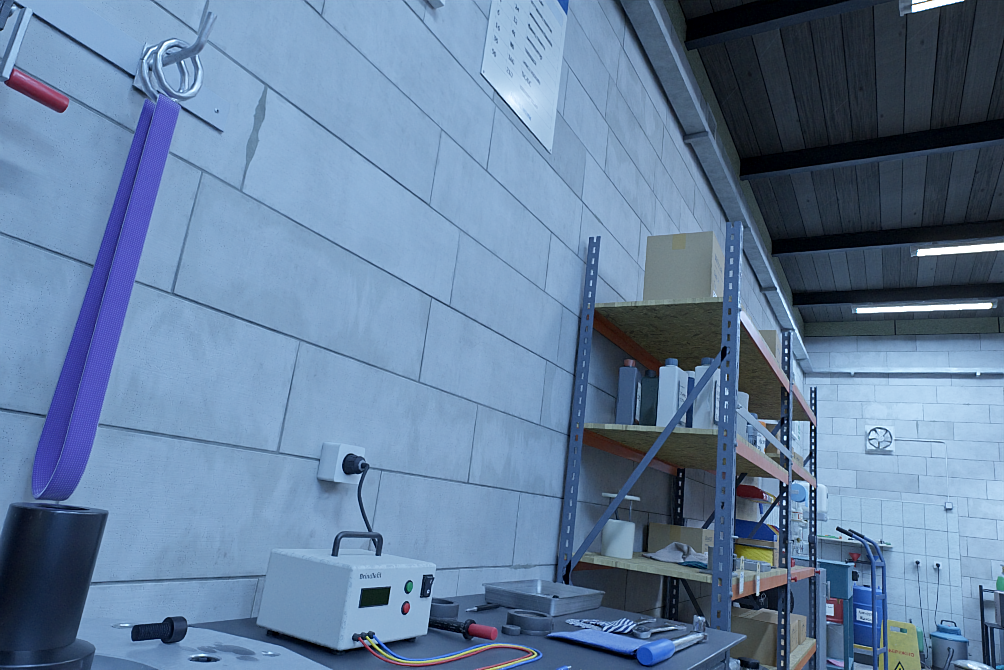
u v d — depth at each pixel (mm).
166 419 938
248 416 1059
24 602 308
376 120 1342
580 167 2243
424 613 1023
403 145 1416
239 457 1041
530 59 1932
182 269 964
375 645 887
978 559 6680
